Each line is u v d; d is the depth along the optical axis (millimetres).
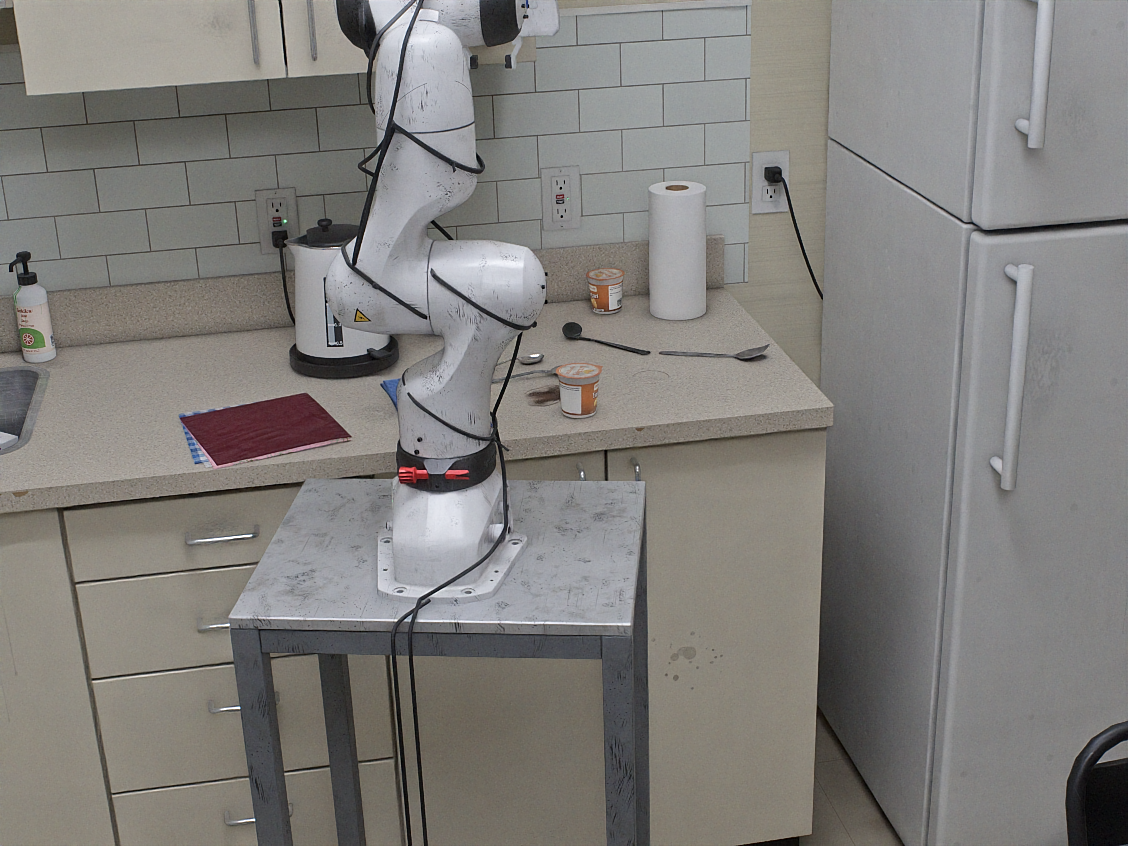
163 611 2388
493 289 1814
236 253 2805
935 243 2436
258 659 1866
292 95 2721
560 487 2145
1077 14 2169
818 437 2481
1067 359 2369
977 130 2248
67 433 2431
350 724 2324
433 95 1736
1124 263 2327
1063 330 2349
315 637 1850
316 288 2578
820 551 2559
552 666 2546
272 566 1960
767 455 2476
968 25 2241
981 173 2250
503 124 2808
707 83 2849
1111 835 1894
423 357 2690
